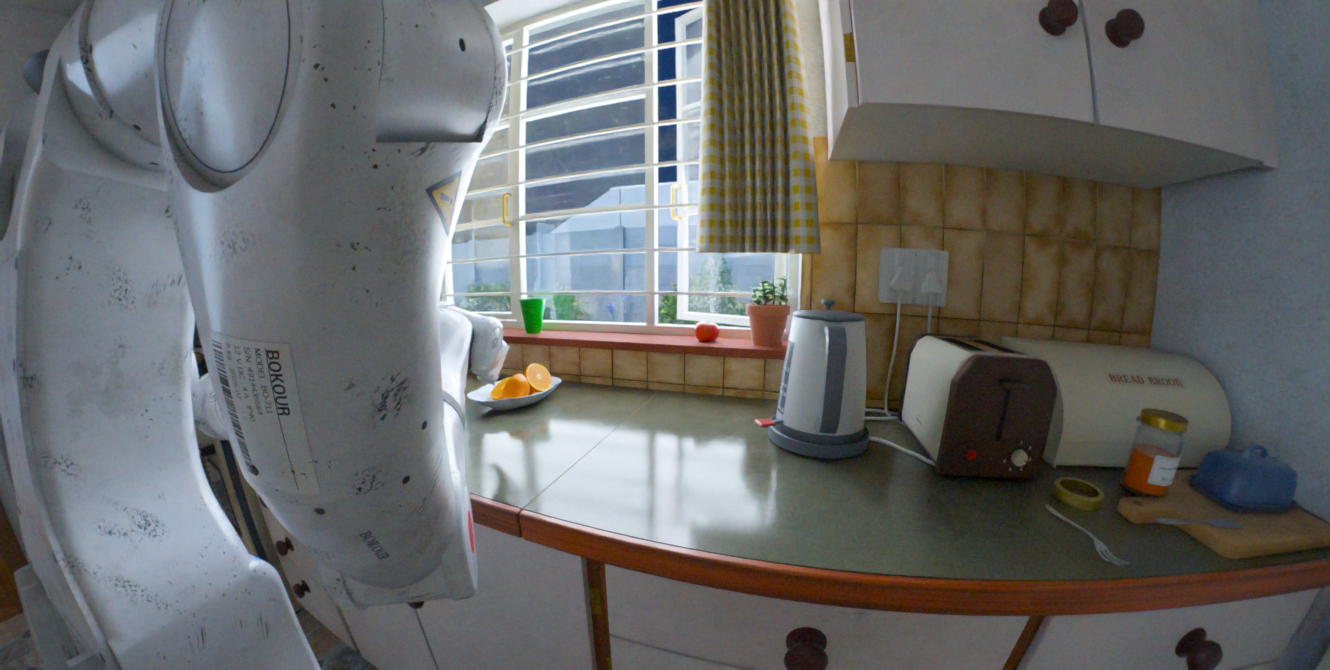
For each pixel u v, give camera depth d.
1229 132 0.251
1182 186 0.440
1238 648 0.176
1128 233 0.555
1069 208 0.605
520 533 0.471
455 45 0.106
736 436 0.706
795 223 0.772
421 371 0.134
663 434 0.722
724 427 0.751
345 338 0.101
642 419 0.800
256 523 0.969
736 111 0.748
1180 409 0.382
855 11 0.451
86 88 0.063
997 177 0.657
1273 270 0.259
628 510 0.476
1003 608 0.283
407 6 0.080
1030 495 0.420
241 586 0.155
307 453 0.104
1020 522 0.370
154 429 0.141
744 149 0.793
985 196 0.677
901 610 0.322
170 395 0.151
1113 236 0.572
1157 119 0.308
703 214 0.837
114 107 0.074
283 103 0.068
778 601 0.398
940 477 0.506
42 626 0.082
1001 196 0.662
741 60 0.746
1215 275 0.384
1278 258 0.247
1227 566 0.185
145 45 0.062
